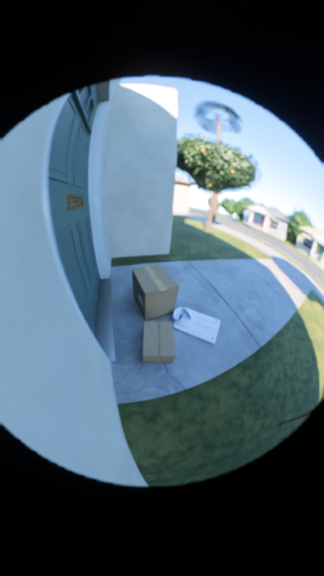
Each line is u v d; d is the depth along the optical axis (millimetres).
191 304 1083
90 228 963
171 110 523
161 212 1577
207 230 3975
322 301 960
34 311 142
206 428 298
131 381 558
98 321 885
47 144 76
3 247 77
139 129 761
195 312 986
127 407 436
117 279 1354
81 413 145
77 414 130
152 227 1681
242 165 1642
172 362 665
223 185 2689
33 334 125
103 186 993
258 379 475
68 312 276
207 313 995
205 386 532
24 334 105
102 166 790
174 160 1140
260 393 381
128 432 304
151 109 503
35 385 81
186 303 1093
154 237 1777
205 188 3182
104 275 1318
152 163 1134
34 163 79
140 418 386
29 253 138
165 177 1284
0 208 54
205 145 1723
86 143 436
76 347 272
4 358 52
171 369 627
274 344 666
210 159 1942
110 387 457
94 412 199
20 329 99
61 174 315
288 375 378
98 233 1048
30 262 142
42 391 87
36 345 124
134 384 544
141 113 552
